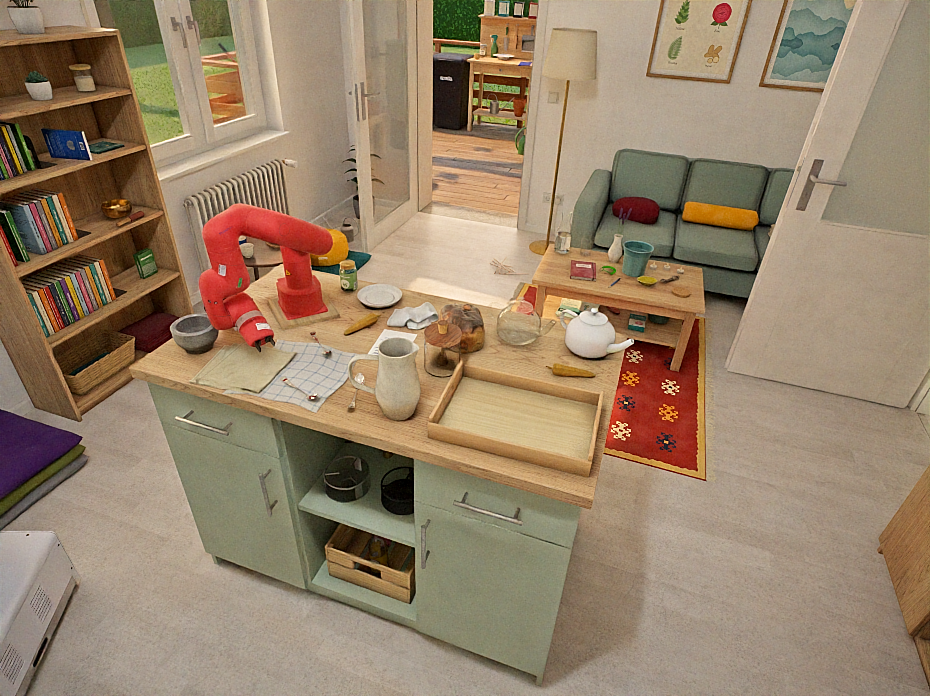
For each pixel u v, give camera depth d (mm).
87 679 1709
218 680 1721
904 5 2152
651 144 4116
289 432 1543
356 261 4024
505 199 5395
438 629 1728
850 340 2857
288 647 1811
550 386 1464
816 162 2503
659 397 2949
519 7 6940
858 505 2396
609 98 4052
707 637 1891
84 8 2507
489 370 1498
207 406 1529
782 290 2842
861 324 2800
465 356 1626
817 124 2440
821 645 1884
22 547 1751
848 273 2699
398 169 4498
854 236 2610
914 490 2013
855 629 1935
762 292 2880
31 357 2479
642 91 3959
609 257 3294
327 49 4325
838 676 1801
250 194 3708
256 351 1600
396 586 1804
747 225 3724
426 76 4578
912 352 2788
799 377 3047
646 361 3217
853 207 2566
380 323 1757
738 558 2154
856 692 1763
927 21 2164
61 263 2597
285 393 1456
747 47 3632
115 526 2166
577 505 1228
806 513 2349
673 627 1916
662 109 3976
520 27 7142
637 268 3123
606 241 3700
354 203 4764
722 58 3698
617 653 1835
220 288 1440
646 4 3693
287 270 1689
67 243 2458
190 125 3386
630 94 3994
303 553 1801
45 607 1747
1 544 1747
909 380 2862
